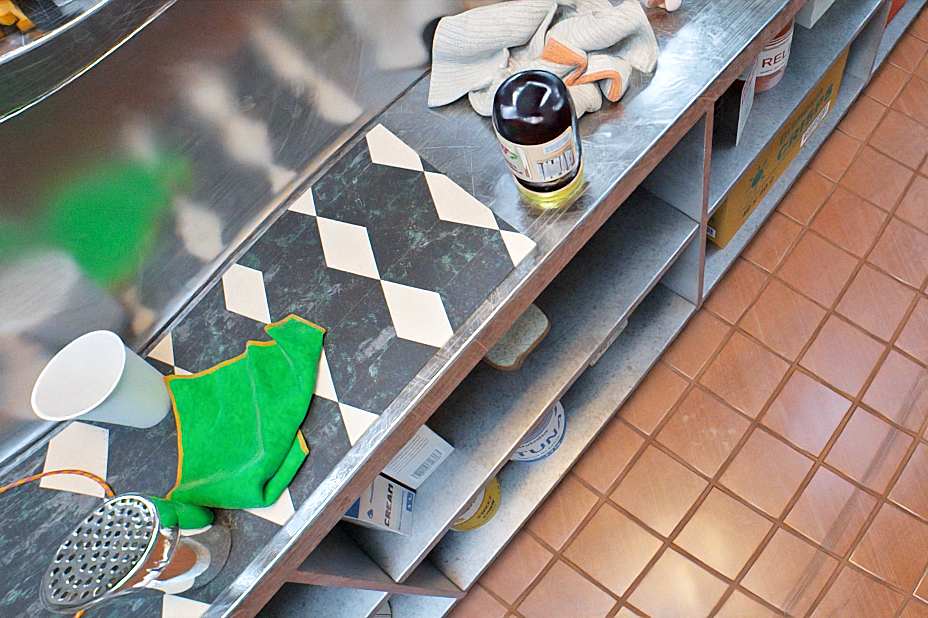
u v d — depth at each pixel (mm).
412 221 677
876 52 1743
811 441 1423
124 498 399
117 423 476
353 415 548
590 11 777
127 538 376
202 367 551
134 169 485
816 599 1209
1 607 423
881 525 1308
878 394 1492
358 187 697
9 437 475
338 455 523
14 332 442
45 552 442
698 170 1046
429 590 880
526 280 651
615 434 1414
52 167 417
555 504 1308
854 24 1469
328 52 654
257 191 640
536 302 1056
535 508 1155
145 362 502
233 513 472
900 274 1681
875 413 1467
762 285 1651
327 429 536
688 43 850
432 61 806
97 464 481
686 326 1566
